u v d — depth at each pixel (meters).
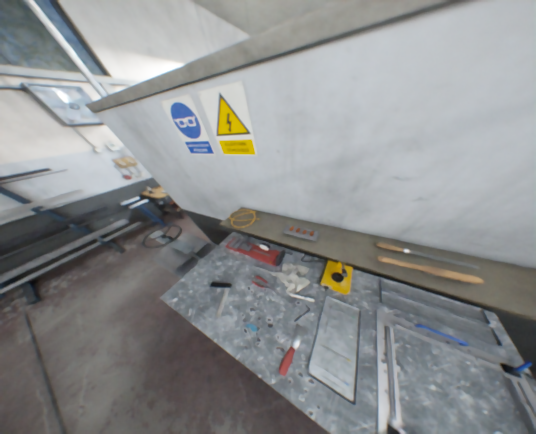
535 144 0.286
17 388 1.087
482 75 0.255
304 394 0.517
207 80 0.458
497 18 0.216
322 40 0.296
